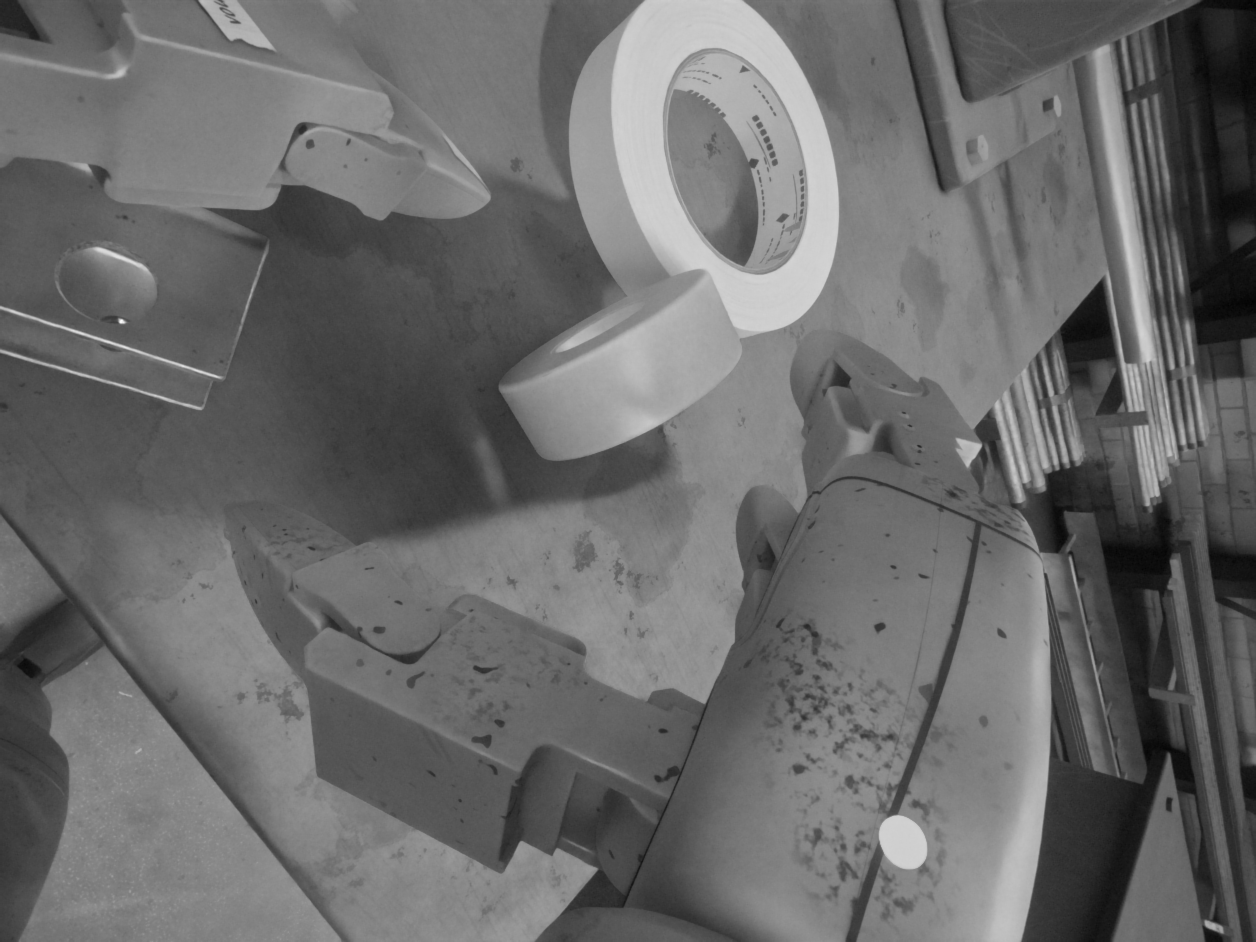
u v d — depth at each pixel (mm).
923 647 73
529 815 93
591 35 224
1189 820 3209
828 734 68
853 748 67
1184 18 1888
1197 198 2061
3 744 371
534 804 91
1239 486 2368
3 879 302
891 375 150
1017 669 73
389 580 102
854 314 324
